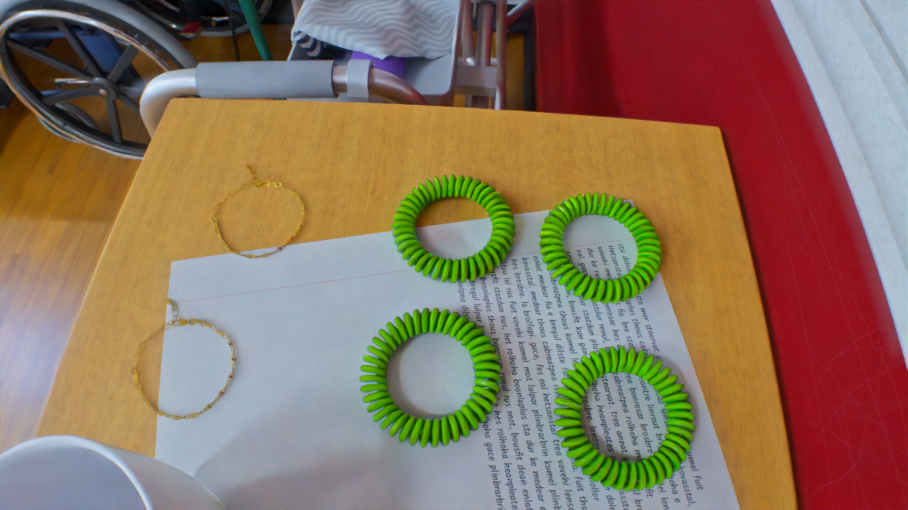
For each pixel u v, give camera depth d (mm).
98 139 1370
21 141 1493
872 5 175
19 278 1259
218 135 335
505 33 1065
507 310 277
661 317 276
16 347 1166
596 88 749
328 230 300
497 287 284
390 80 439
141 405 249
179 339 266
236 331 269
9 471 144
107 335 267
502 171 322
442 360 263
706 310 278
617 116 630
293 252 293
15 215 1356
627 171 324
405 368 261
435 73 599
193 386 254
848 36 195
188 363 260
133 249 293
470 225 303
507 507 230
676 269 290
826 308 231
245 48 1685
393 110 346
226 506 227
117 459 142
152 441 241
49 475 160
